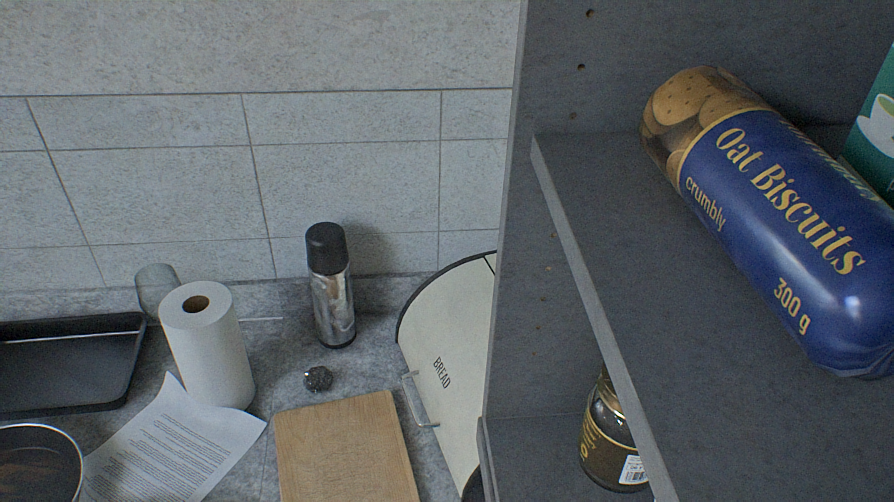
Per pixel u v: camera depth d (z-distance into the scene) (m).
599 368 0.583
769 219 0.279
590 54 0.391
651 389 0.266
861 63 0.415
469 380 1.073
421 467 1.103
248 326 1.335
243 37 1.000
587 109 0.415
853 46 0.407
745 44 0.398
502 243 0.480
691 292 0.311
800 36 0.399
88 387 1.206
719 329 0.293
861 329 0.241
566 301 0.524
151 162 1.110
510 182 0.445
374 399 1.184
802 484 0.235
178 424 1.152
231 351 1.088
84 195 1.138
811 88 0.423
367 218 1.232
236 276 1.289
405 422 1.170
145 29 0.978
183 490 1.059
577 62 0.394
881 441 0.250
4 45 0.973
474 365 1.082
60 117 1.044
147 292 1.275
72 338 1.293
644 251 0.333
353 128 1.109
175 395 1.181
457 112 1.110
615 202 0.365
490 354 0.562
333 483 1.056
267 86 1.054
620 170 0.390
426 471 1.097
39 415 1.145
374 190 1.194
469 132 1.137
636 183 0.380
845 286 0.243
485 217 1.260
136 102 1.041
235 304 1.319
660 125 0.354
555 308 0.528
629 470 0.532
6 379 1.215
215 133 1.089
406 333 1.250
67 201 1.142
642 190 0.375
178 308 1.046
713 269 0.324
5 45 0.973
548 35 0.381
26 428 1.091
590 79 0.402
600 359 0.576
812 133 0.431
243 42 1.005
